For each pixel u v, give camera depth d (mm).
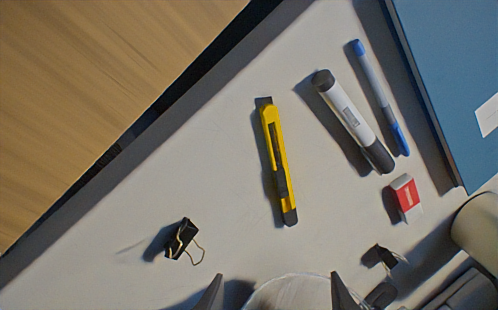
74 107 288
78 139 299
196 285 441
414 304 628
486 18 407
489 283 616
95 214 359
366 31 385
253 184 412
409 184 485
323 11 360
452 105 442
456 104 444
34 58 266
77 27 268
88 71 281
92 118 296
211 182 391
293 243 471
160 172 366
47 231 372
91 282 388
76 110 289
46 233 371
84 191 378
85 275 382
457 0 384
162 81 303
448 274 628
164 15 285
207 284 447
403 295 606
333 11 363
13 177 293
